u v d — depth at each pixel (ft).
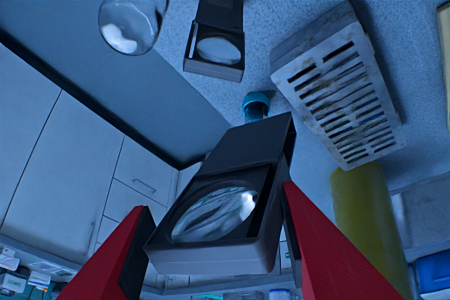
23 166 3.707
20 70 4.012
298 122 1.196
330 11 0.795
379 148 1.203
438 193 2.583
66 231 4.003
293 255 0.235
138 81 4.949
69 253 3.934
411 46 0.870
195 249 0.256
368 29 0.837
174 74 4.820
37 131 4.039
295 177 1.549
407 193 2.791
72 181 4.340
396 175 1.511
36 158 3.915
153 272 5.157
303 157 1.397
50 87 4.429
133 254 0.272
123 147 5.472
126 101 5.349
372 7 0.778
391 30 0.832
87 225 4.339
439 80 0.972
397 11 0.779
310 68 0.972
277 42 0.896
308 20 0.829
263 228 0.240
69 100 4.698
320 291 0.184
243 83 1.038
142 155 5.842
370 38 0.862
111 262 0.248
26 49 4.322
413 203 2.713
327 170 1.485
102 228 4.557
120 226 0.298
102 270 0.240
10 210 3.379
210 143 6.339
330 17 0.783
